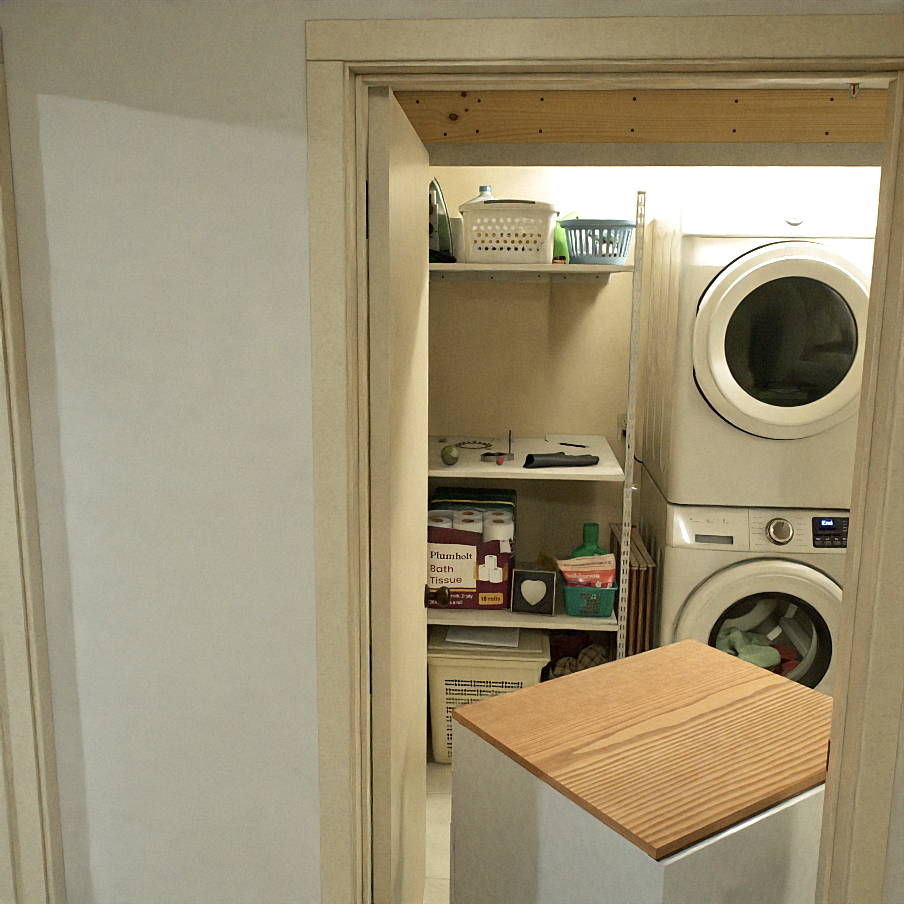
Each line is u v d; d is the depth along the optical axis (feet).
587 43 4.404
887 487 4.682
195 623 5.142
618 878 5.370
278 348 4.826
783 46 4.341
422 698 7.988
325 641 5.057
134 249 4.790
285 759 5.251
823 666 10.078
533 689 7.043
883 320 4.728
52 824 5.324
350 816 5.240
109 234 4.785
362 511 5.126
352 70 4.637
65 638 5.219
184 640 5.166
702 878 5.258
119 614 5.167
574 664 10.665
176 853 5.414
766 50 4.350
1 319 4.760
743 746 6.215
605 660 10.820
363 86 4.760
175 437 4.956
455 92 8.494
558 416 12.393
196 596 5.113
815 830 5.851
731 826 5.415
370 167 5.034
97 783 5.370
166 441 4.964
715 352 9.570
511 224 9.573
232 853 5.386
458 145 8.576
